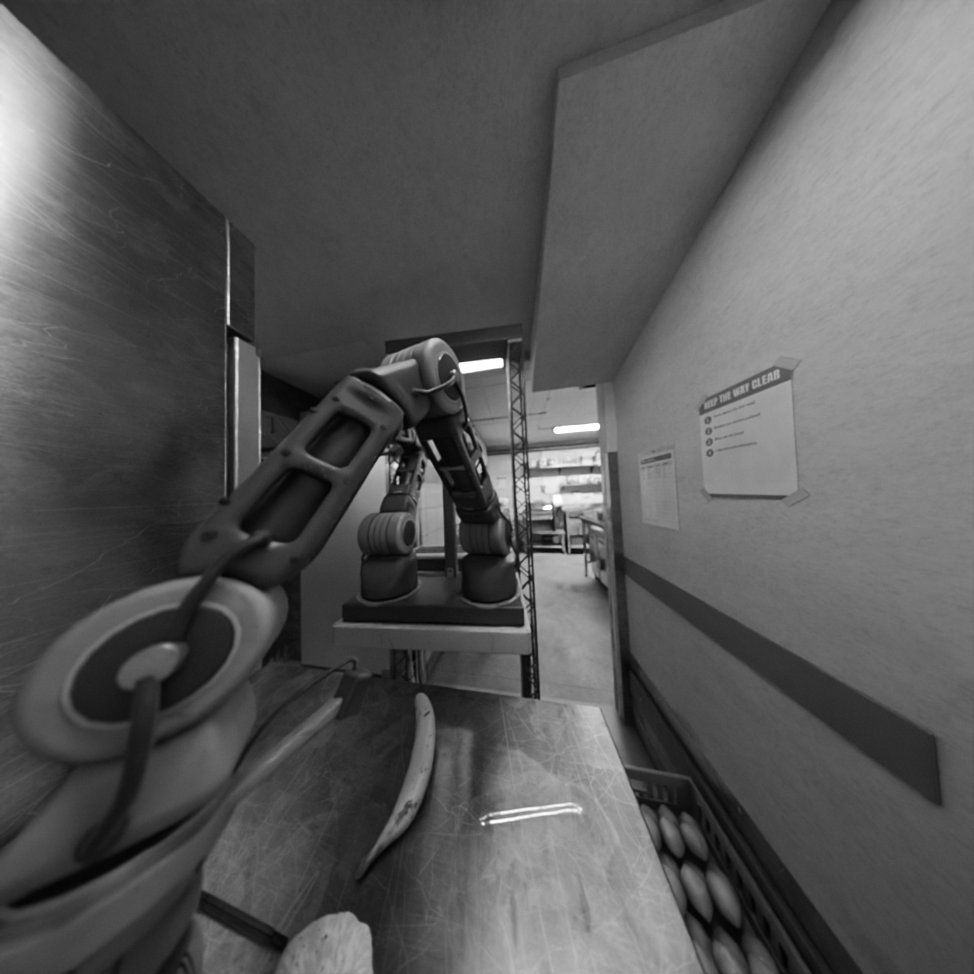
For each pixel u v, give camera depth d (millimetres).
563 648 1645
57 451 279
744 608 525
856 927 366
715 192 532
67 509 283
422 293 848
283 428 2196
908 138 286
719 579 587
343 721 352
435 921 183
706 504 616
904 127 289
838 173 347
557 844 221
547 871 205
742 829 554
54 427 278
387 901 193
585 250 637
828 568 379
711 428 588
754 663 502
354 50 384
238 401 468
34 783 257
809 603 406
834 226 354
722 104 427
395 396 212
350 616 474
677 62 390
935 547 281
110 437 316
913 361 290
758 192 457
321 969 141
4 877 69
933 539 282
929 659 289
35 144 274
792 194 403
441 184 554
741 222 492
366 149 494
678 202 548
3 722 243
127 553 325
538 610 2190
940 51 263
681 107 430
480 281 810
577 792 258
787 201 411
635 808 243
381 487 1326
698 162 491
